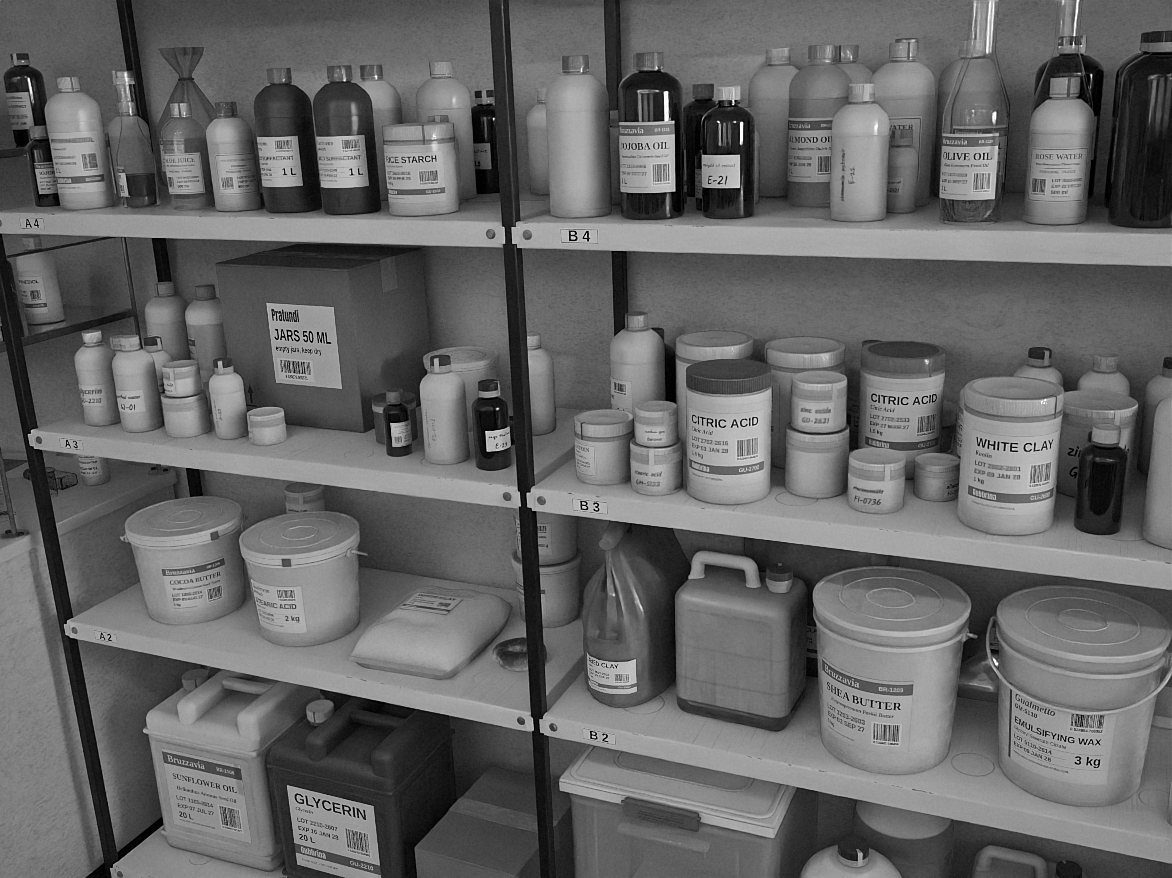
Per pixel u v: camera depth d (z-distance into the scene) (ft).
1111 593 5.811
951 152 4.924
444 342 7.754
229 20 7.690
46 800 8.152
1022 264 6.190
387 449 6.646
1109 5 5.689
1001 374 6.396
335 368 7.037
